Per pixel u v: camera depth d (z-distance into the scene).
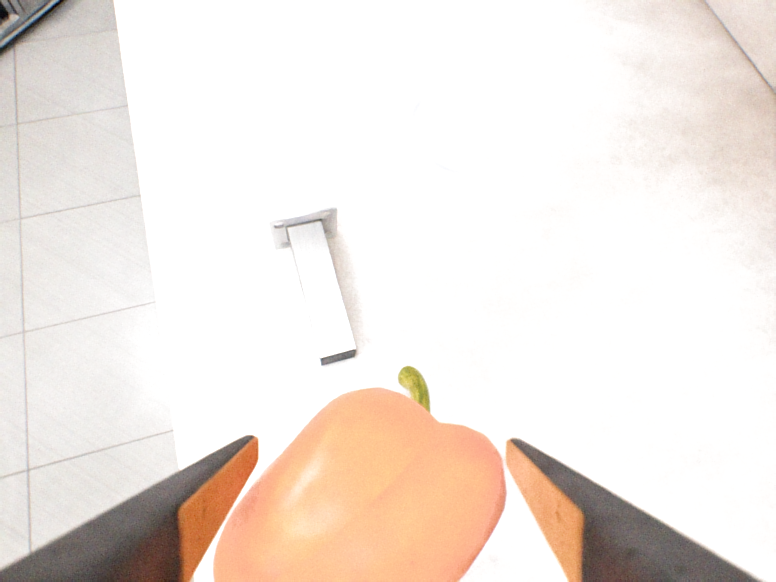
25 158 1.504
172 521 0.106
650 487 0.367
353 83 0.502
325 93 0.495
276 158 0.461
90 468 1.180
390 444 0.160
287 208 0.440
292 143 0.468
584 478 0.130
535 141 0.488
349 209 0.444
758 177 0.488
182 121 0.470
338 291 0.379
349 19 0.538
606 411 0.387
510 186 0.465
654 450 0.378
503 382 0.391
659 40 0.556
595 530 0.104
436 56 0.525
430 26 0.542
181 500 0.113
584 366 0.400
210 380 0.377
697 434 0.385
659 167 0.485
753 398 0.399
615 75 0.531
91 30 1.723
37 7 1.661
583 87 0.521
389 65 0.515
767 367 0.410
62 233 1.414
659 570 0.084
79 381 1.257
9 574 0.078
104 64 1.667
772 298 0.436
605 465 0.371
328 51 0.517
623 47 0.548
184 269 0.411
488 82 0.515
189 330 0.391
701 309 0.427
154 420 1.232
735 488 0.371
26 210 1.435
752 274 0.445
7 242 1.392
